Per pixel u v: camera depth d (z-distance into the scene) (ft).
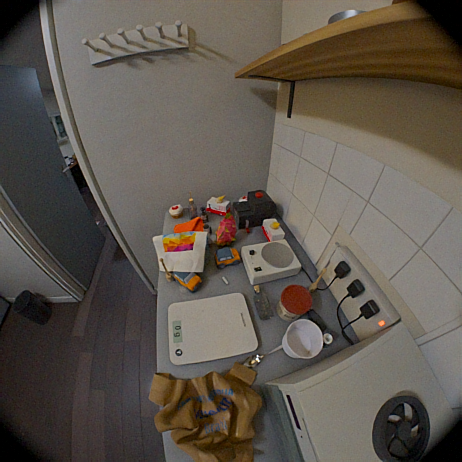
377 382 0.446
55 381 2.189
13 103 1.572
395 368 0.465
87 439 1.462
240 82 1.681
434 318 0.525
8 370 1.836
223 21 1.121
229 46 1.349
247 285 1.651
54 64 0.908
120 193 2.334
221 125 2.034
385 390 0.407
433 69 0.244
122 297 4.296
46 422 1.379
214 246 2.065
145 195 2.473
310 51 0.556
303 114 1.496
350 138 1.038
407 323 0.711
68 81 1.119
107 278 4.753
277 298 1.530
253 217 2.212
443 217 0.498
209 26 1.146
